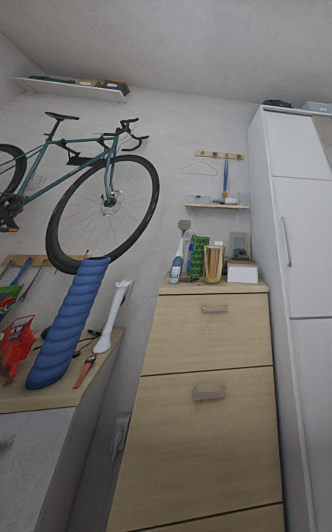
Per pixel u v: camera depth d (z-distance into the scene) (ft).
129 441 1.859
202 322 2.497
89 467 2.294
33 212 3.896
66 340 2.170
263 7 4.316
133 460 1.800
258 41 5.136
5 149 3.963
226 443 1.948
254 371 2.301
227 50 5.444
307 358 2.222
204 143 5.898
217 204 4.276
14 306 3.021
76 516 2.103
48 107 5.717
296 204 3.503
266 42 5.156
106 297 3.277
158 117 6.265
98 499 2.183
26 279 3.244
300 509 1.662
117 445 2.337
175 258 3.022
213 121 6.614
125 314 3.185
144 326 3.135
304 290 2.654
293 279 2.716
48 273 3.342
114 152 4.432
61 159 4.735
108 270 3.514
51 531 1.730
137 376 2.794
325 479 1.735
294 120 5.140
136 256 3.728
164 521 1.647
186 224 3.565
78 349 2.513
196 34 5.006
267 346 2.461
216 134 6.238
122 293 2.895
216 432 1.980
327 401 2.037
